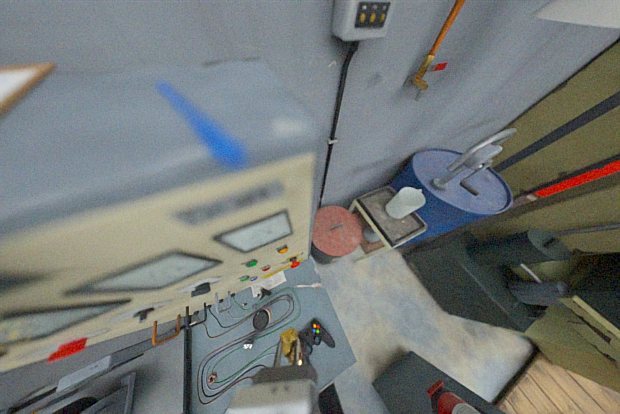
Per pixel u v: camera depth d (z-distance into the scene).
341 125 0.516
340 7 0.256
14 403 0.429
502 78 0.707
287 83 0.340
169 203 0.097
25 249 0.081
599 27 0.703
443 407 0.537
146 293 0.205
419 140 0.871
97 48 0.206
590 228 0.652
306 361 0.494
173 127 0.101
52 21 0.180
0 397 0.434
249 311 0.594
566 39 0.669
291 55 0.302
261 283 0.649
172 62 0.245
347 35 0.268
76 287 0.124
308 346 0.516
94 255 0.106
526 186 1.407
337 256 0.909
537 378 0.967
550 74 0.896
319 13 0.270
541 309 0.804
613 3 0.248
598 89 0.986
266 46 0.276
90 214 0.083
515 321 0.771
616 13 0.247
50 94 0.123
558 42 0.661
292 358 0.299
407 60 0.421
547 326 0.856
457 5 0.331
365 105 0.489
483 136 1.370
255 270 0.398
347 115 0.491
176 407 0.433
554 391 0.938
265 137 0.098
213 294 0.423
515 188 1.475
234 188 0.111
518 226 0.880
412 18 0.341
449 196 0.769
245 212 0.144
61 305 0.140
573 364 0.916
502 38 0.504
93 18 0.189
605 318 0.594
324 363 0.518
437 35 0.399
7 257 0.080
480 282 0.863
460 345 1.080
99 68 0.220
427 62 0.415
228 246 0.179
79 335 0.228
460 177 0.849
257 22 0.248
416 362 0.949
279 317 0.586
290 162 0.114
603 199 0.624
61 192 0.071
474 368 1.016
